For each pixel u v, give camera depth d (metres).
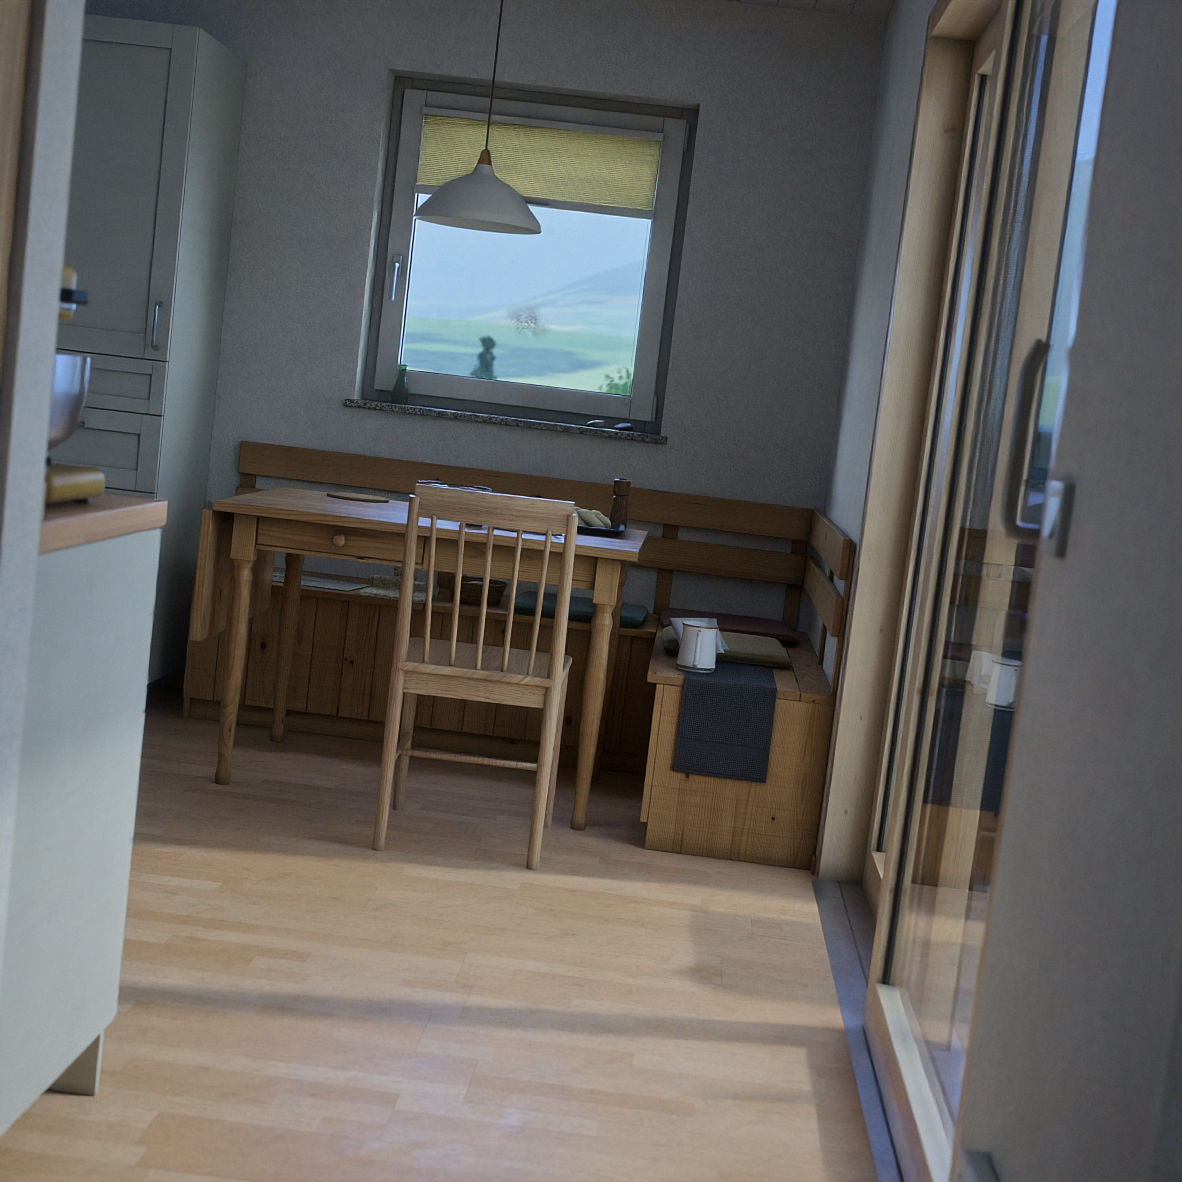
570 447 6.016
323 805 4.816
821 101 5.865
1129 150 1.987
